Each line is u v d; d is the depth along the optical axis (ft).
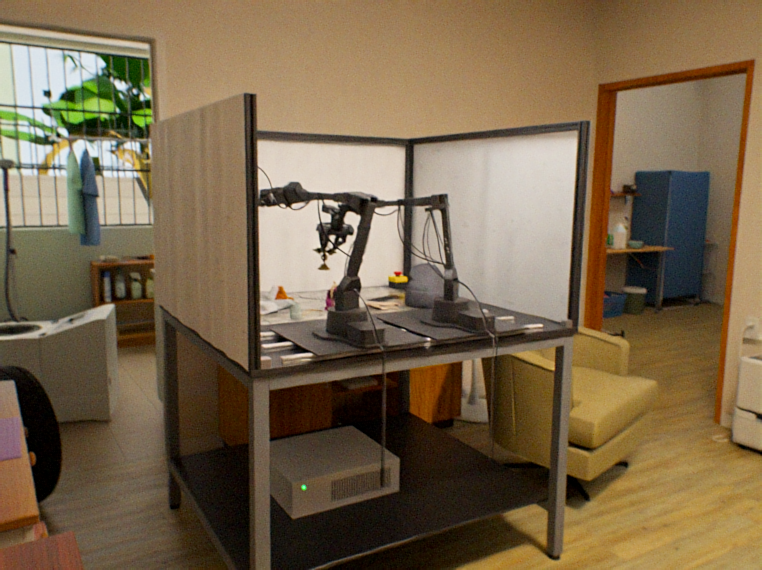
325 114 11.700
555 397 7.923
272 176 9.585
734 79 25.534
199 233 6.868
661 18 13.469
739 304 12.457
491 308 8.867
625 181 25.010
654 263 24.707
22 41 16.971
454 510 7.785
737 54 12.209
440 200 7.294
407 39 12.361
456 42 12.938
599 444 9.092
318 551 6.892
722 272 26.397
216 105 6.076
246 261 5.640
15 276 16.641
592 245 15.313
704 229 25.387
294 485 7.499
